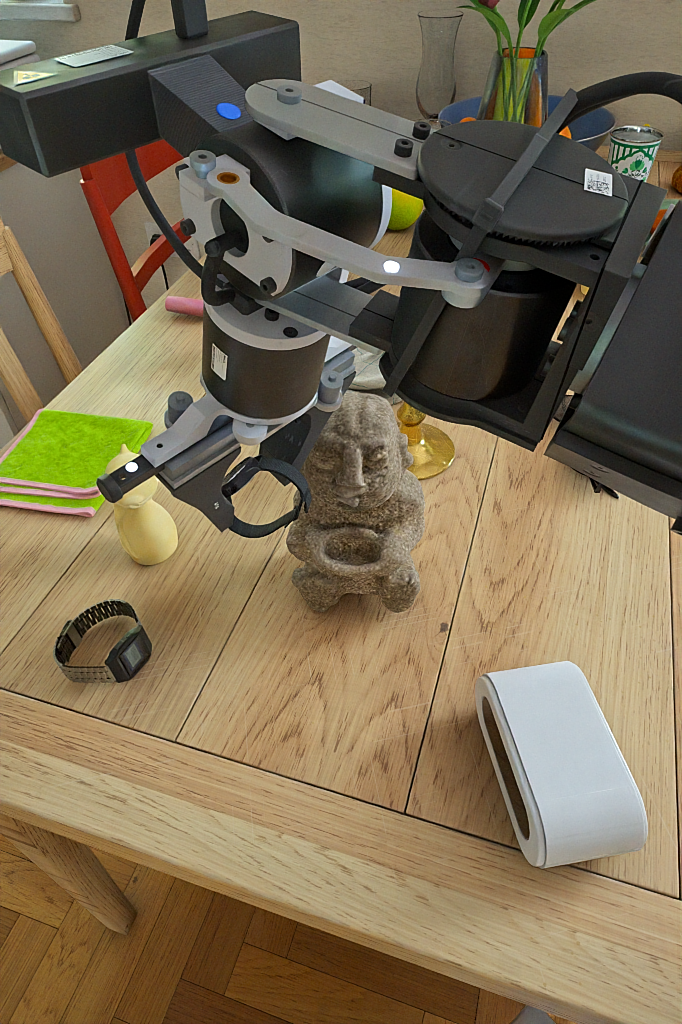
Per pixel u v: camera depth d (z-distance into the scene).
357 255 0.190
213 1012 0.959
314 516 0.498
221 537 0.589
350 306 0.269
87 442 0.674
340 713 0.467
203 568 0.564
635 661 0.489
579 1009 0.346
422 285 0.189
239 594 0.544
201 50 0.248
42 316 0.953
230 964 1.000
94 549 0.583
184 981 0.986
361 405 0.446
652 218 0.199
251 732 0.459
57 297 1.637
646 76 0.194
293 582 0.505
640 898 0.380
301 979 0.984
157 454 0.297
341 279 0.291
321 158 0.223
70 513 0.611
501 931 0.371
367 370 0.750
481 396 0.236
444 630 0.513
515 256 0.191
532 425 0.233
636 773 0.431
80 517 0.612
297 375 0.289
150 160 1.173
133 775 0.440
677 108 1.244
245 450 0.673
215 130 0.233
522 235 0.182
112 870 1.097
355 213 0.236
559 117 0.200
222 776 0.437
